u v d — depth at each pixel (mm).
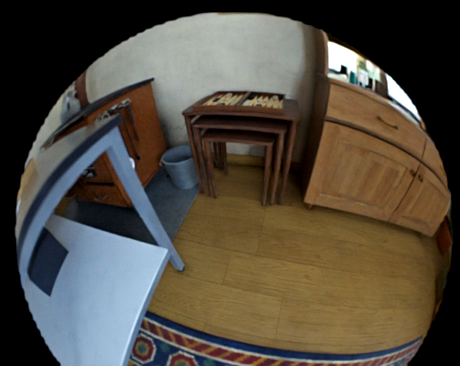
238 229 1025
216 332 709
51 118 847
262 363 616
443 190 462
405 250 863
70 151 227
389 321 632
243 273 869
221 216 1087
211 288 830
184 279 860
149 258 673
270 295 798
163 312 762
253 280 846
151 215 561
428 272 725
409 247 871
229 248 955
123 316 533
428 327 451
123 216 1127
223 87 940
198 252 948
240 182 1267
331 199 912
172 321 737
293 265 880
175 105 1097
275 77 814
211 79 903
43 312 467
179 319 744
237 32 580
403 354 459
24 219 133
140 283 611
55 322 461
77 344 431
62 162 210
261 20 442
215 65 815
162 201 1186
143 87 752
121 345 468
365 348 584
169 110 1136
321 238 964
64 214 1211
